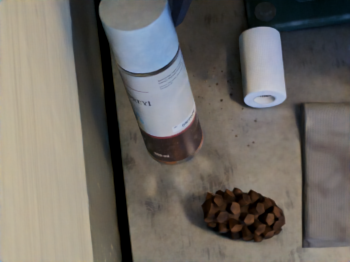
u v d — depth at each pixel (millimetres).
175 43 693
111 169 957
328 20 988
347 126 943
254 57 942
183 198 933
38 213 440
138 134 963
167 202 933
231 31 1003
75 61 726
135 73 695
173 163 795
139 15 661
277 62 943
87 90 798
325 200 918
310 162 934
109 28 661
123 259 963
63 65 635
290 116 962
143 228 924
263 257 906
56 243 486
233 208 871
